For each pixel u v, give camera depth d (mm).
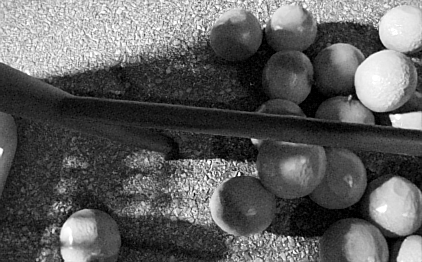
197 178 482
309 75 464
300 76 451
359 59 456
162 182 483
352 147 171
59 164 503
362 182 400
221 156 492
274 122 173
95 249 386
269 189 386
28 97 155
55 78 564
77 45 588
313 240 438
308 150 362
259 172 392
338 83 459
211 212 416
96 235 391
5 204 484
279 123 172
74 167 500
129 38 584
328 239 387
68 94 198
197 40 572
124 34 589
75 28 603
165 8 605
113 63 566
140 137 329
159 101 532
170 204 470
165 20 594
